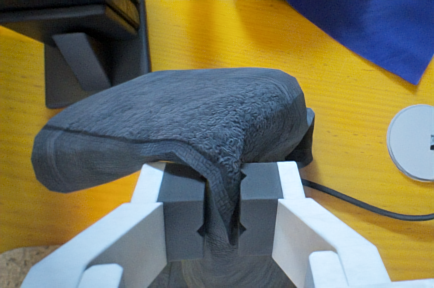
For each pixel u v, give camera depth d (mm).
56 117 106
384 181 344
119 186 316
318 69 362
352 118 354
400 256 329
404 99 365
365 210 335
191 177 89
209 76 121
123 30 307
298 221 81
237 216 104
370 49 372
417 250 332
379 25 378
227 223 88
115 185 316
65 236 302
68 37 283
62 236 302
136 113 102
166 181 86
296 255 85
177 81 122
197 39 355
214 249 99
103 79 315
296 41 366
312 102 353
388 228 334
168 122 96
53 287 58
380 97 363
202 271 116
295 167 98
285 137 115
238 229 95
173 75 129
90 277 61
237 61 354
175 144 89
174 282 296
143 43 336
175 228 84
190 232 86
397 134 352
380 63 369
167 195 82
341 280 66
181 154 88
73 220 306
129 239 72
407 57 374
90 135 98
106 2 267
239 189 91
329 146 345
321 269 68
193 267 128
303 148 316
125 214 75
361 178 342
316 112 352
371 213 335
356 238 76
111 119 101
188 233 86
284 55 361
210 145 89
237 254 111
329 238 75
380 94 364
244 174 93
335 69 364
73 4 262
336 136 348
